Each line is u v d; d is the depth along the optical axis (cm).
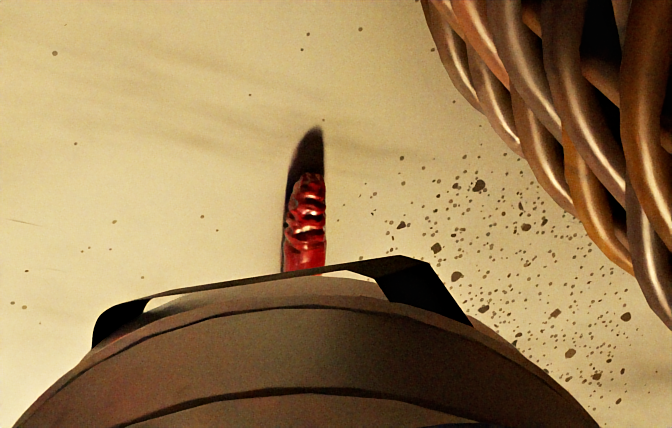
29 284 25.6
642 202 16.4
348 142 26.7
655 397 35.2
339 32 25.2
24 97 23.4
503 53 19.6
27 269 25.4
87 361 11.9
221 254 27.0
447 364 10.7
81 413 10.4
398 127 27.0
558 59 17.3
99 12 23.1
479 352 11.3
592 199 20.3
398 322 11.4
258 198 26.6
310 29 25.0
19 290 25.5
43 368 26.8
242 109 25.3
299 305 11.5
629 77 15.1
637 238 18.3
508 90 23.7
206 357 10.5
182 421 9.3
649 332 33.6
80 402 10.7
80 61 23.5
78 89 23.7
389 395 9.7
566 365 33.1
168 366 10.6
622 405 34.8
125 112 24.4
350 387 9.7
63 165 24.5
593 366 33.5
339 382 9.8
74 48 23.3
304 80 25.5
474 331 11.9
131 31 23.5
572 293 31.7
